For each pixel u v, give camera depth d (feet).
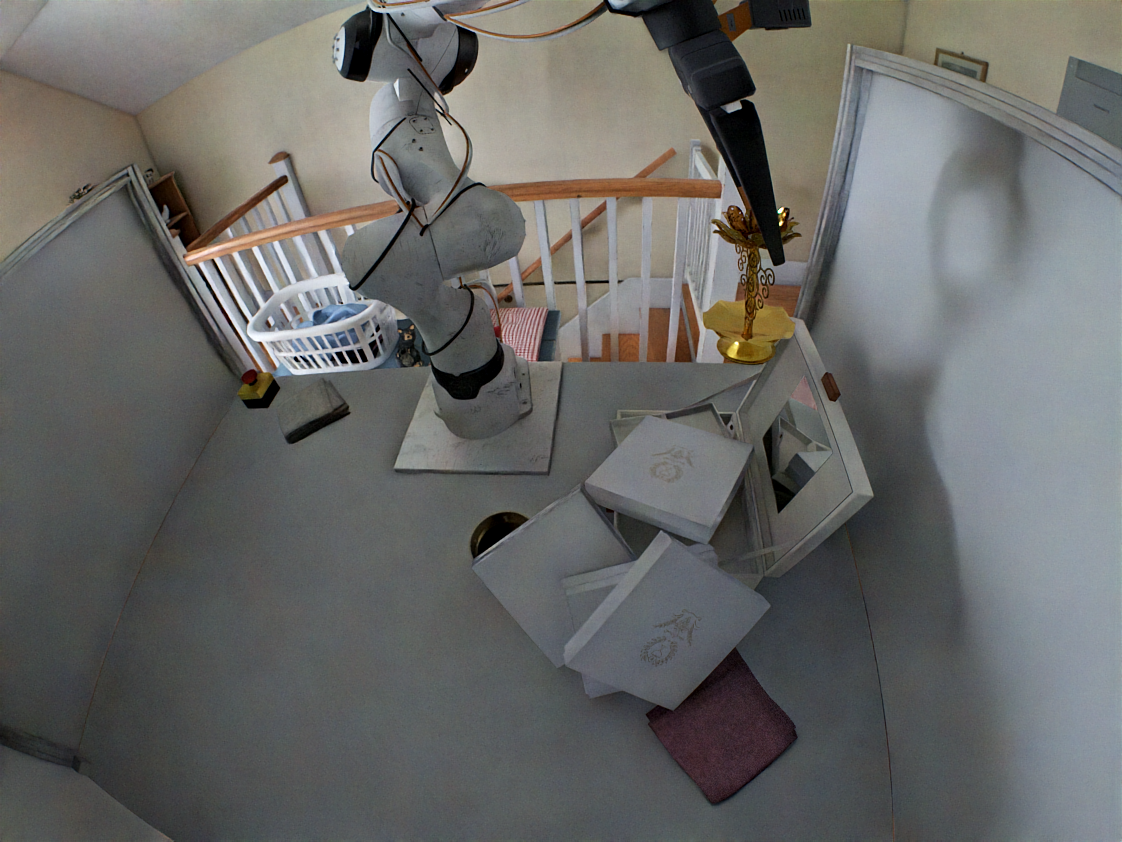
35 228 3.942
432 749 1.603
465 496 2.398
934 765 1.059
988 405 1.053
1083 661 0.575
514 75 5.624
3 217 3.210
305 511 2.421
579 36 5.084
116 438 2.079
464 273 1.923
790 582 1.918
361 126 6.258
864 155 1.584
